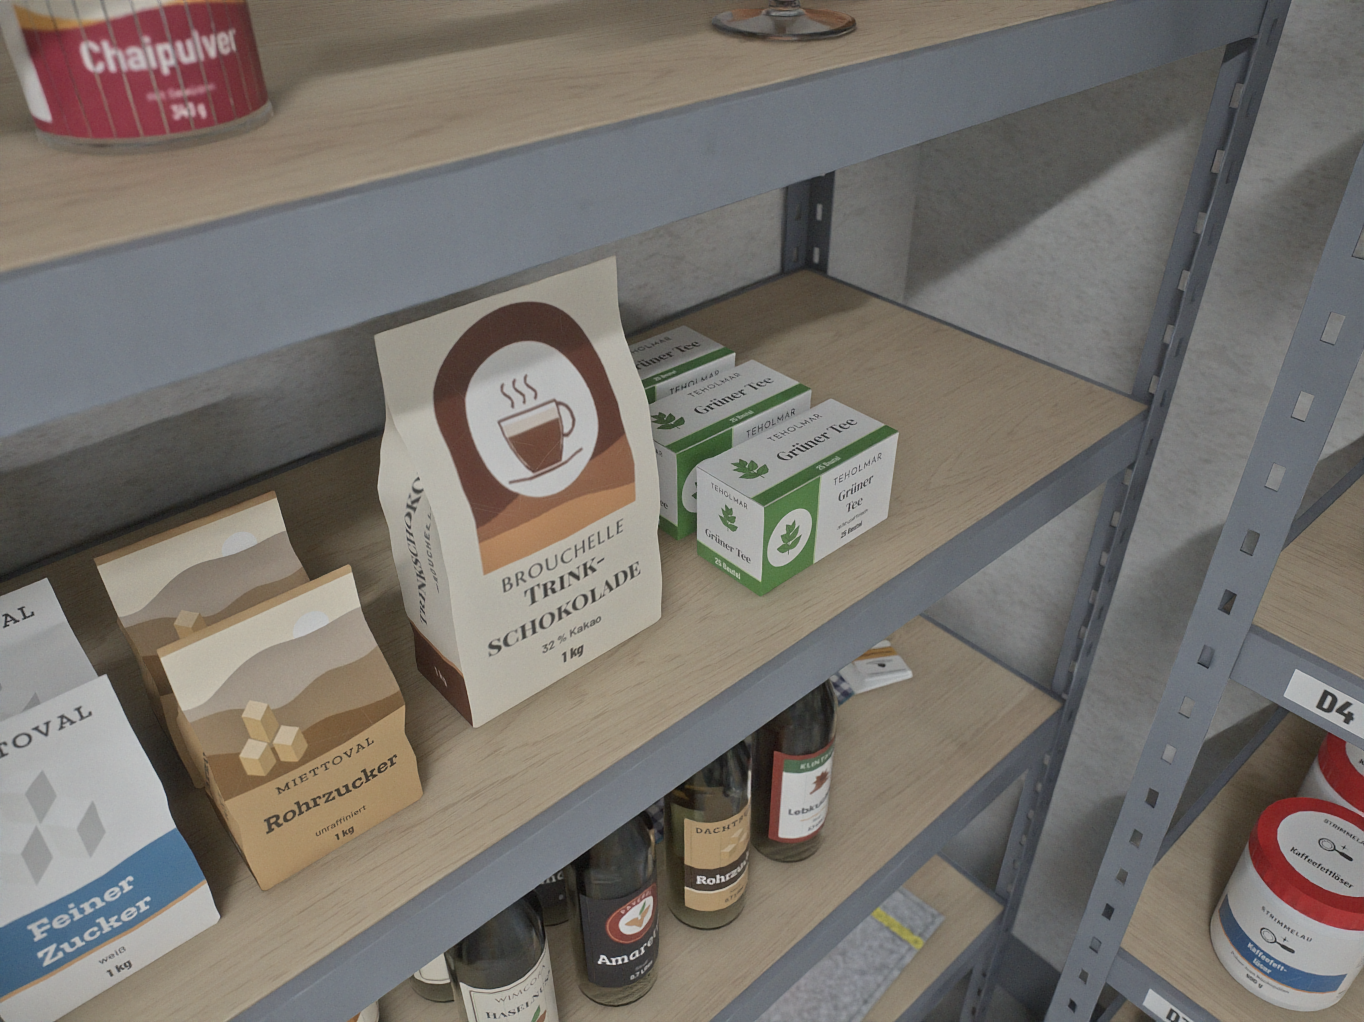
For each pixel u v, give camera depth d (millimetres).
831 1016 1256
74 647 531
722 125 438
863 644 738
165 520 805
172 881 490
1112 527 1034
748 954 918
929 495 828
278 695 511
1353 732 670
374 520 803
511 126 404
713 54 502
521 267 400
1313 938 821
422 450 537
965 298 1319
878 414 931
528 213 392
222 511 557
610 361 603
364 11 593
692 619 709
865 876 982
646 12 587
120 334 313
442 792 591
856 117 493
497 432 561
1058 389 966
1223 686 726
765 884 975
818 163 489
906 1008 1268
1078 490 887
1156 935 931
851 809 1044
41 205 334
